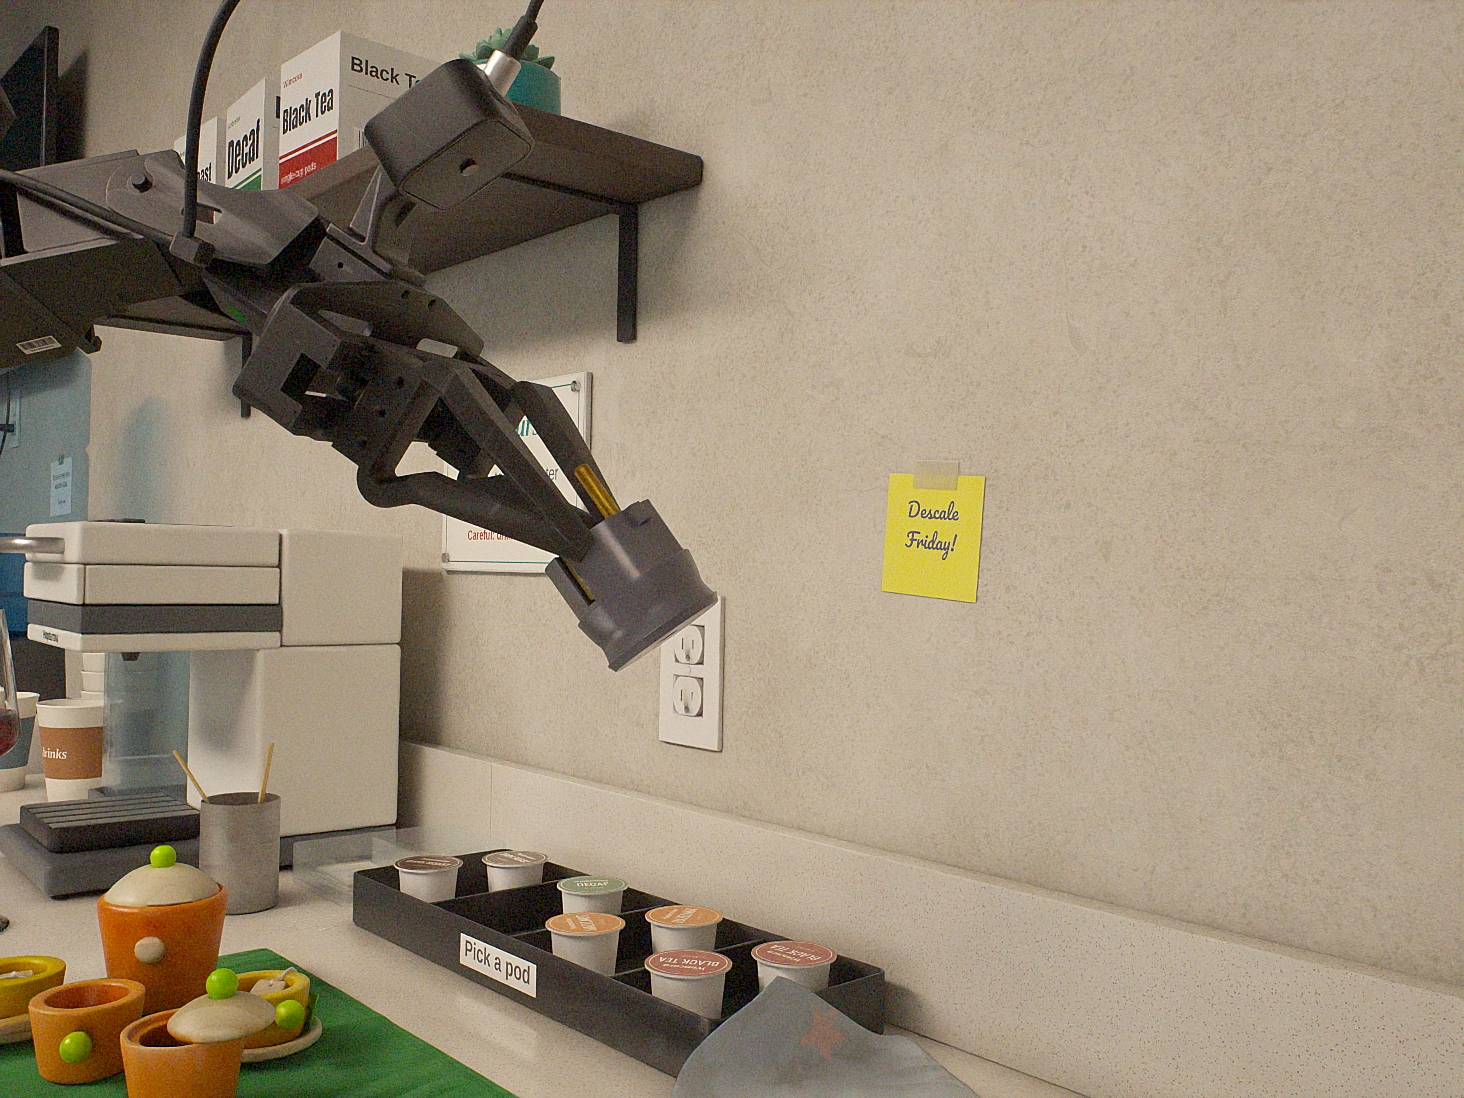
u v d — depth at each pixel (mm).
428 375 424
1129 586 700
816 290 887
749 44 945
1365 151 611
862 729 846
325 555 1170
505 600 1183
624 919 898
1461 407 577
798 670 892
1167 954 653
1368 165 610
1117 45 713
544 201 1034
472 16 1251
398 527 1345
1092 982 685
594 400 1083
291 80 1192
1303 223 632
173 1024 623
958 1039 751
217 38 422
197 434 1807
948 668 793
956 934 754
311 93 1163
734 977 825
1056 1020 701
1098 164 720
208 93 1803
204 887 792
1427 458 587
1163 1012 654
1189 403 676
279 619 1144
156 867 791
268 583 1139
